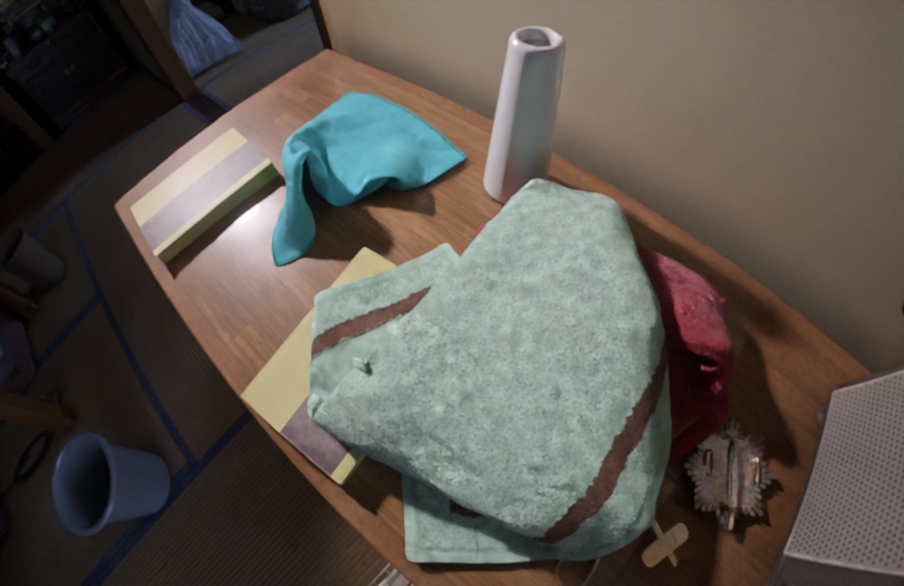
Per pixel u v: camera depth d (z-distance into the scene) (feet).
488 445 0.641
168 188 1.177
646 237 1.051
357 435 0.689
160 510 2.929
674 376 0.752
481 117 1.317
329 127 1.295
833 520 0.503
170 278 1.072
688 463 0.744
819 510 0.555
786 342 0.883
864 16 0.401
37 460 3.070
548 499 0.603
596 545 0.609
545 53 0.685
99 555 2.675
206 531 2.862
